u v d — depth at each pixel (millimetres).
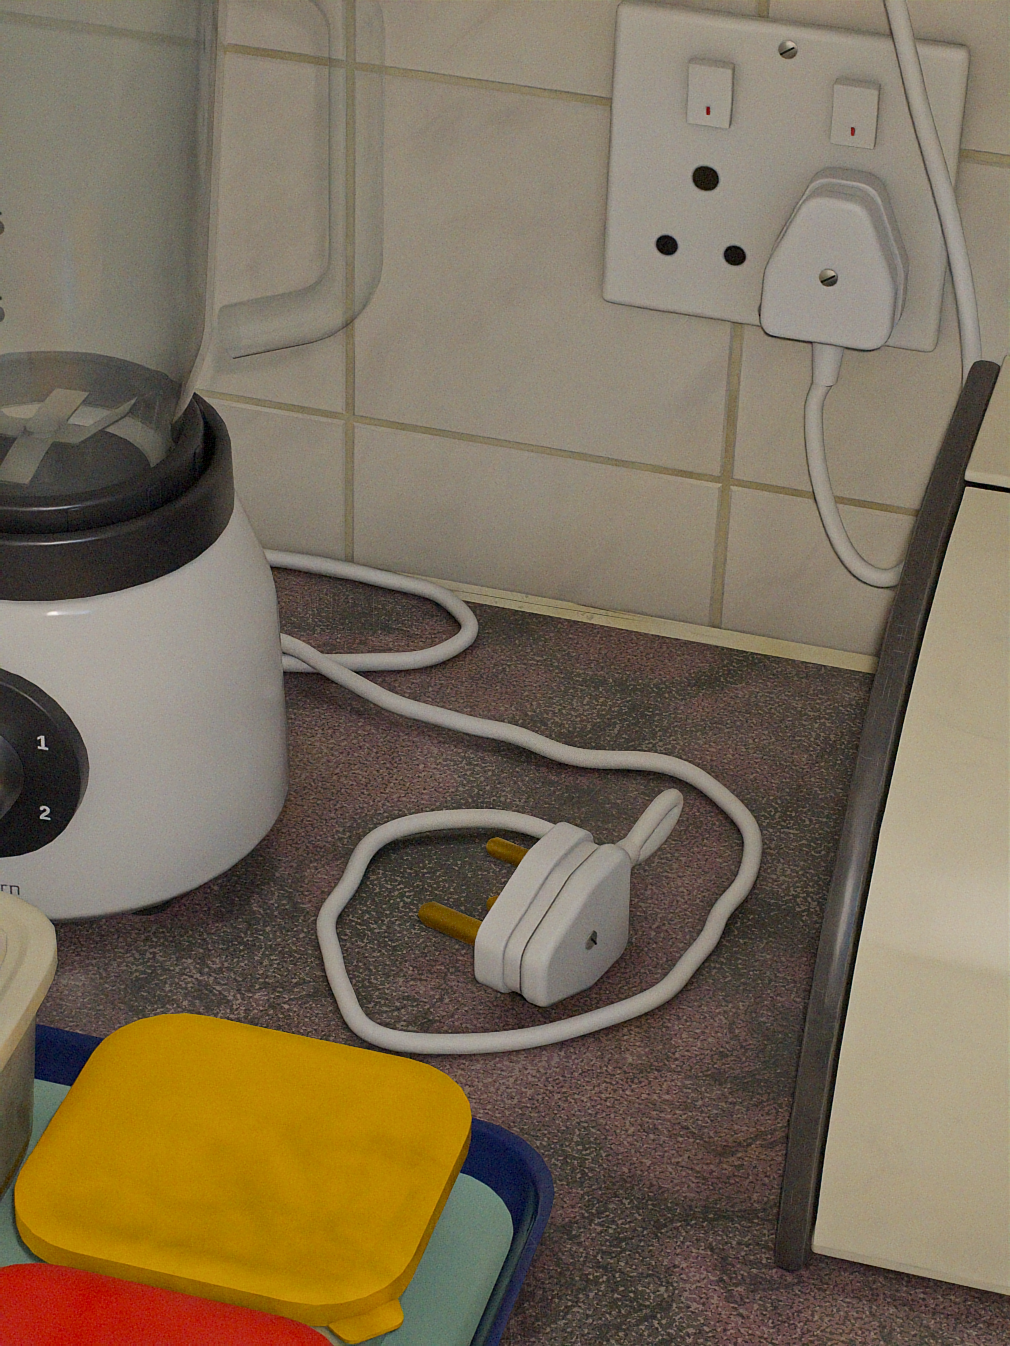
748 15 1150
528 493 1281
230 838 1131
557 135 1196
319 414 1290
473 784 1203
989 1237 973
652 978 1112
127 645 1072
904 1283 993
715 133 1168
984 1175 964
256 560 1123
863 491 1239
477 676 1262
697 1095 1062
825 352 1180
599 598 1298
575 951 1081
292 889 1147
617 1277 992
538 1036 1076
